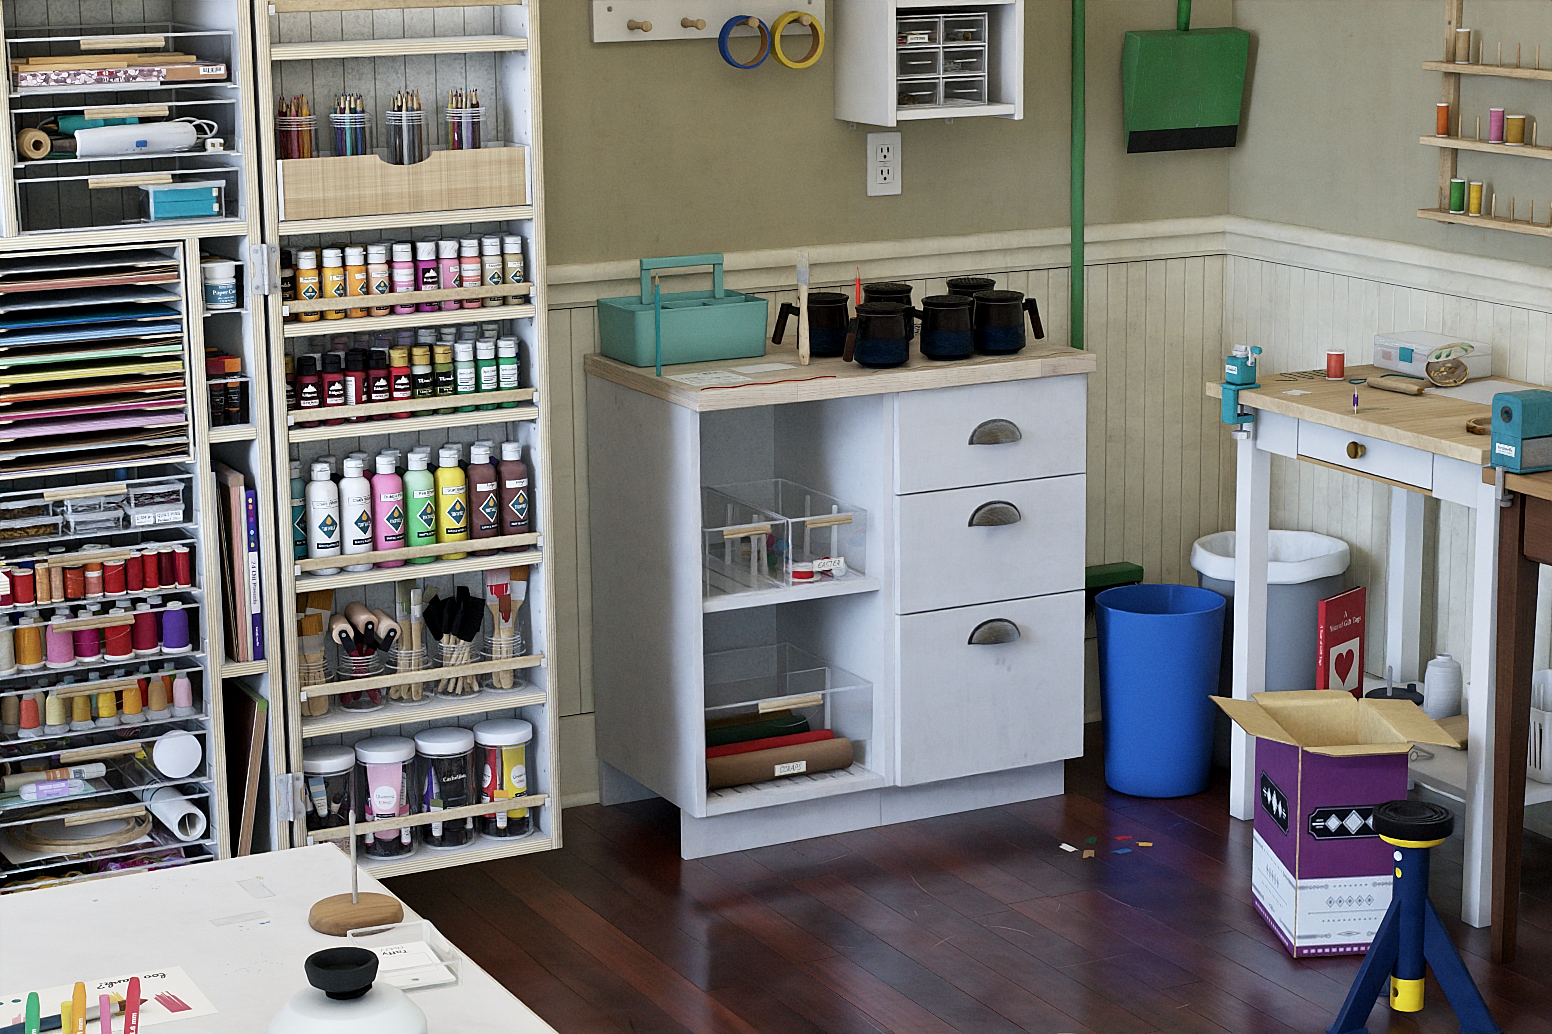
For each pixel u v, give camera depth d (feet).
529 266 14.901
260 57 14.008
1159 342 18.745
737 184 17.203
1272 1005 14.221
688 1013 14.207
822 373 16.138
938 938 15.158
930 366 16.316
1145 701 17.195
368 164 14.358
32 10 14.548
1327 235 17.810
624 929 15.338
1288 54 18.083
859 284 16.486
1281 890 15.010
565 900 15.778
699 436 17.259
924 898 15.745
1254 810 15.473
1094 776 17.806
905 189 17.714
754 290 17.347
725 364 16.464
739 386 15.751
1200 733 17.310
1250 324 18.717
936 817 17.077
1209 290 18.848
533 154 14.723
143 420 14.100
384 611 15.183
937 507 16.476
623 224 16.921
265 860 7.709
